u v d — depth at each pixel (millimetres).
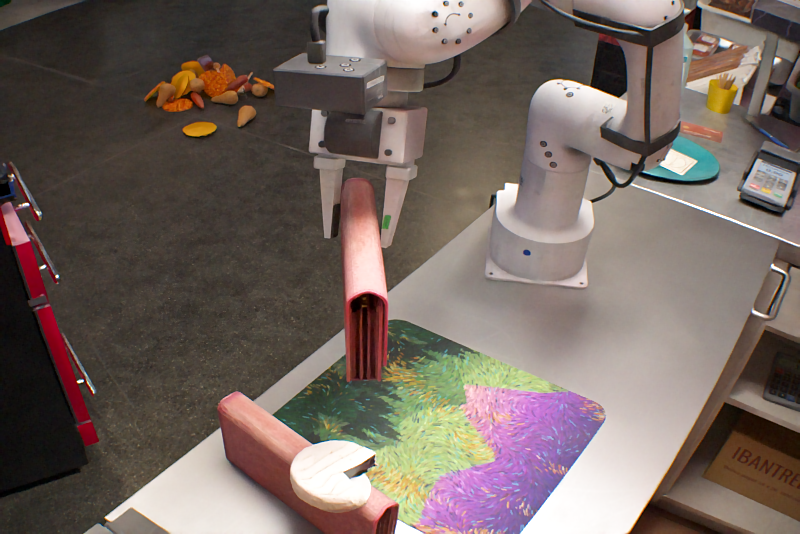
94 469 1786
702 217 1125
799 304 1114
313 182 2845
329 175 666
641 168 821
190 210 2701
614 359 881
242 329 2204
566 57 3881
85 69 3772
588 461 758
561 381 854
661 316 941
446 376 863
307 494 605
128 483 1755
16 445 1605
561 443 778
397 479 747
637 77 712
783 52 1968
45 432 1625
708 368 861
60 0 4802
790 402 1305
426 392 844
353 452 637
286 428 686
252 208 2708
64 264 2453
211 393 2001
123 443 1857
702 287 987
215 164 2958
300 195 2774
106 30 4246
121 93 3513
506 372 867
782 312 1143
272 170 2917
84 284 2369
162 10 4506
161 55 3889
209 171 2916
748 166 1203
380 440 789
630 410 814
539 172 918
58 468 1714
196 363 2092
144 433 1886
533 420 806
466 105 3376
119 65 3797
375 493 625
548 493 726
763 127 1394
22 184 1507
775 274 1119
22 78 3716
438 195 2771
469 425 803
